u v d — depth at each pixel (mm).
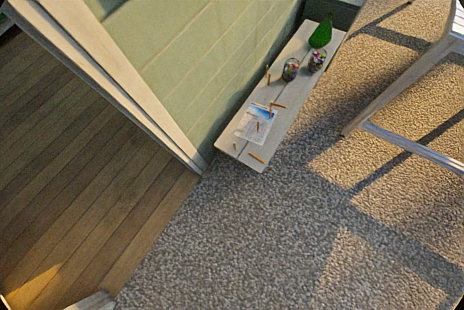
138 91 516
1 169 1529
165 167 1422
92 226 1305
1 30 2019
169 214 1293
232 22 749
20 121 1696
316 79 1080
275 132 977
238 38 837
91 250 1248
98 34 368
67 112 1693
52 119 1676
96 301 1043
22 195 1431
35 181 1465
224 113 1149
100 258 1225
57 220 1340
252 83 1310
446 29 678
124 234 1268
